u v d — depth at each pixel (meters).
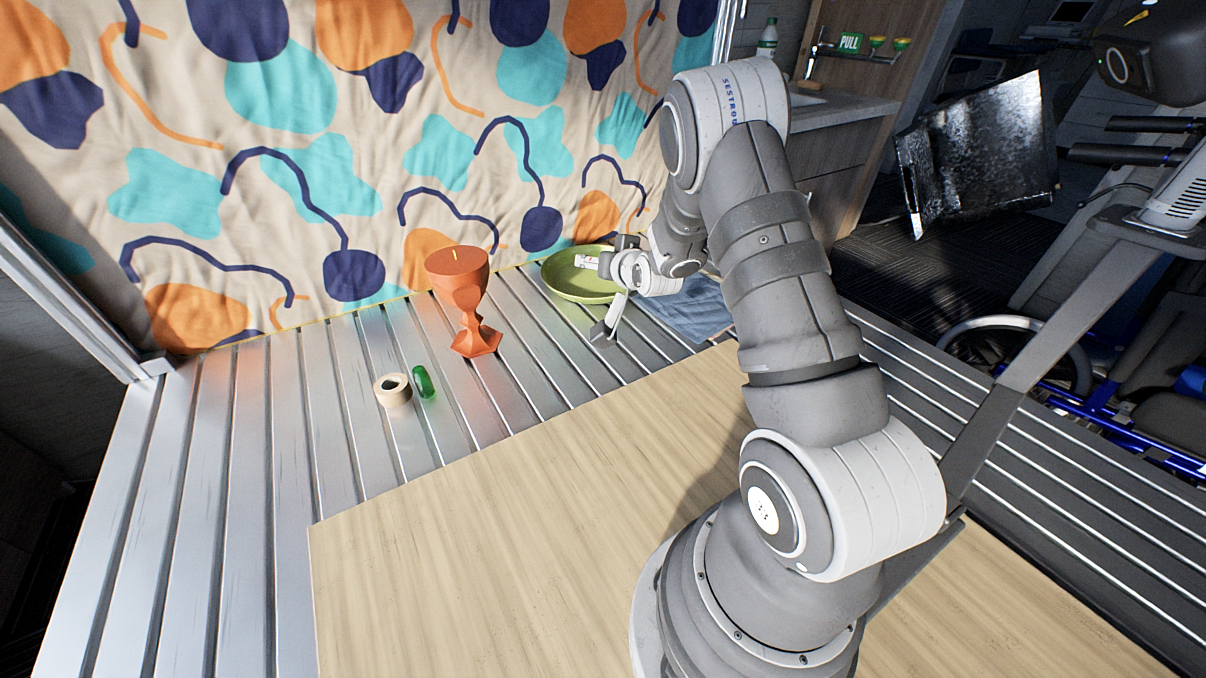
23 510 1.106
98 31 0.452
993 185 2.472
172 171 0.542
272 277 0.667
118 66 0.472
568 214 0.884
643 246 0.957
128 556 0.436
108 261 0.558
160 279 0.596
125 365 0.613
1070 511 0.477
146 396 0.604
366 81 0.592
